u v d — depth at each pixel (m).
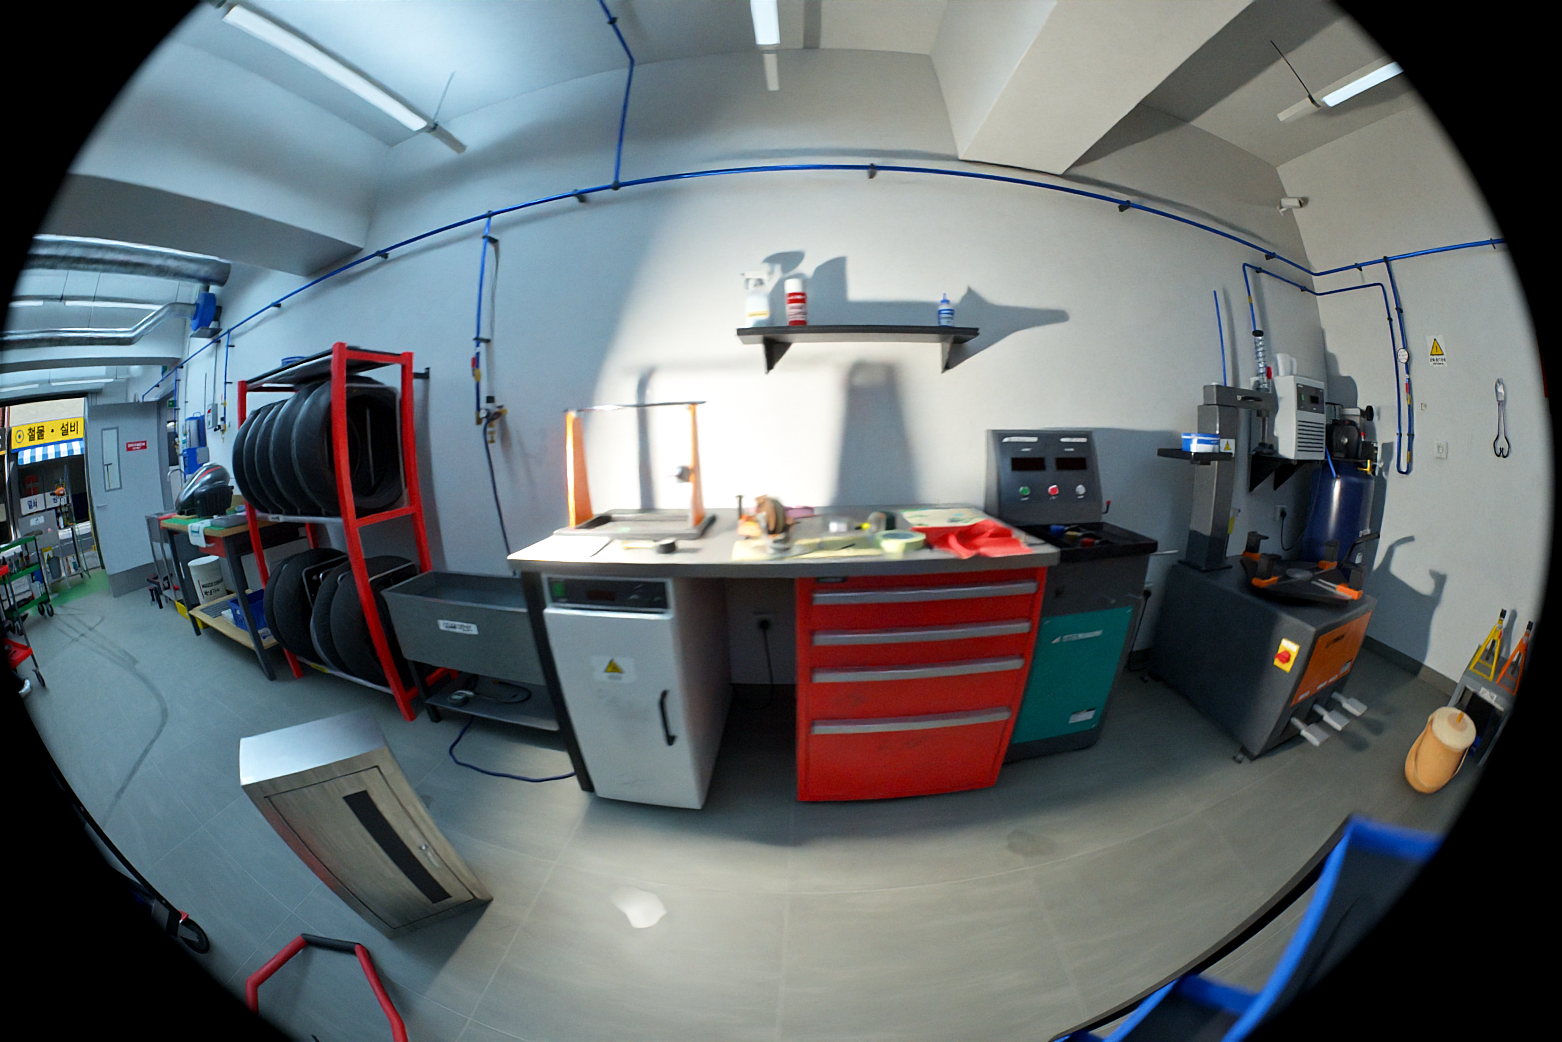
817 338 1.472
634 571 0.995
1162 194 1.319
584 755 1.078
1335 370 1.262
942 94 1.340
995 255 1.456
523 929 0.575
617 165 1.415
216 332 1.699
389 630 1.741
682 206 1.501
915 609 1.004
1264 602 0.955
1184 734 1.079
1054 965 0.408
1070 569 1.087
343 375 1.178
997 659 1.000
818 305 1.534
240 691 1.121
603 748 1.068
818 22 1.144
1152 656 1.517
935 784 1.084
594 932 0.615
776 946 0.616
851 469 1.613
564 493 1.694
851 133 1.409
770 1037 0.342
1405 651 0.640
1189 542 1.442
